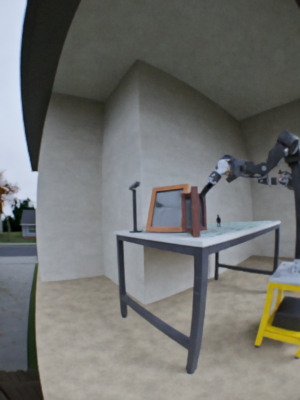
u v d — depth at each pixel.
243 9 0.655
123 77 1.919
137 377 0.568
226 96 2.241
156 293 1.496
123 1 0.766
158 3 0.796
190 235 0.782
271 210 2.489
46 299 1.389
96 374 0.571
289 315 0.554
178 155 1.780
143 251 1.454
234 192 2.426
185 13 0.892
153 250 1.511
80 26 1.005
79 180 2.232
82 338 0.882
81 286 1.840
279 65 1.244
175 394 0.436
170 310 1.291
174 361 0.676
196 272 0.610
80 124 2.265
